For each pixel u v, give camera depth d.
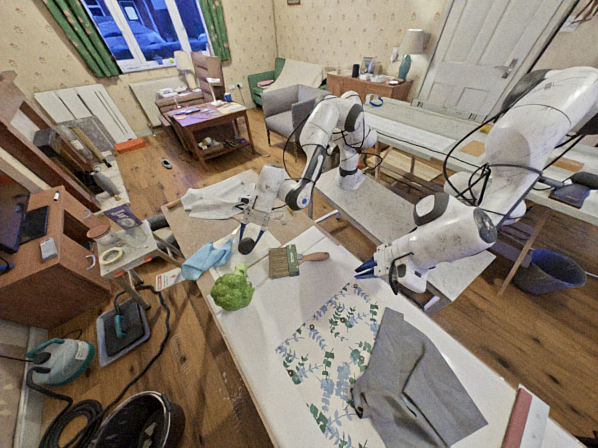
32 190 1.596
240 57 3.689
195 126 2.217
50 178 1.715
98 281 1.374
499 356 1.165
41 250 1.166
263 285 0.727
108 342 1.244
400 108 1.813
